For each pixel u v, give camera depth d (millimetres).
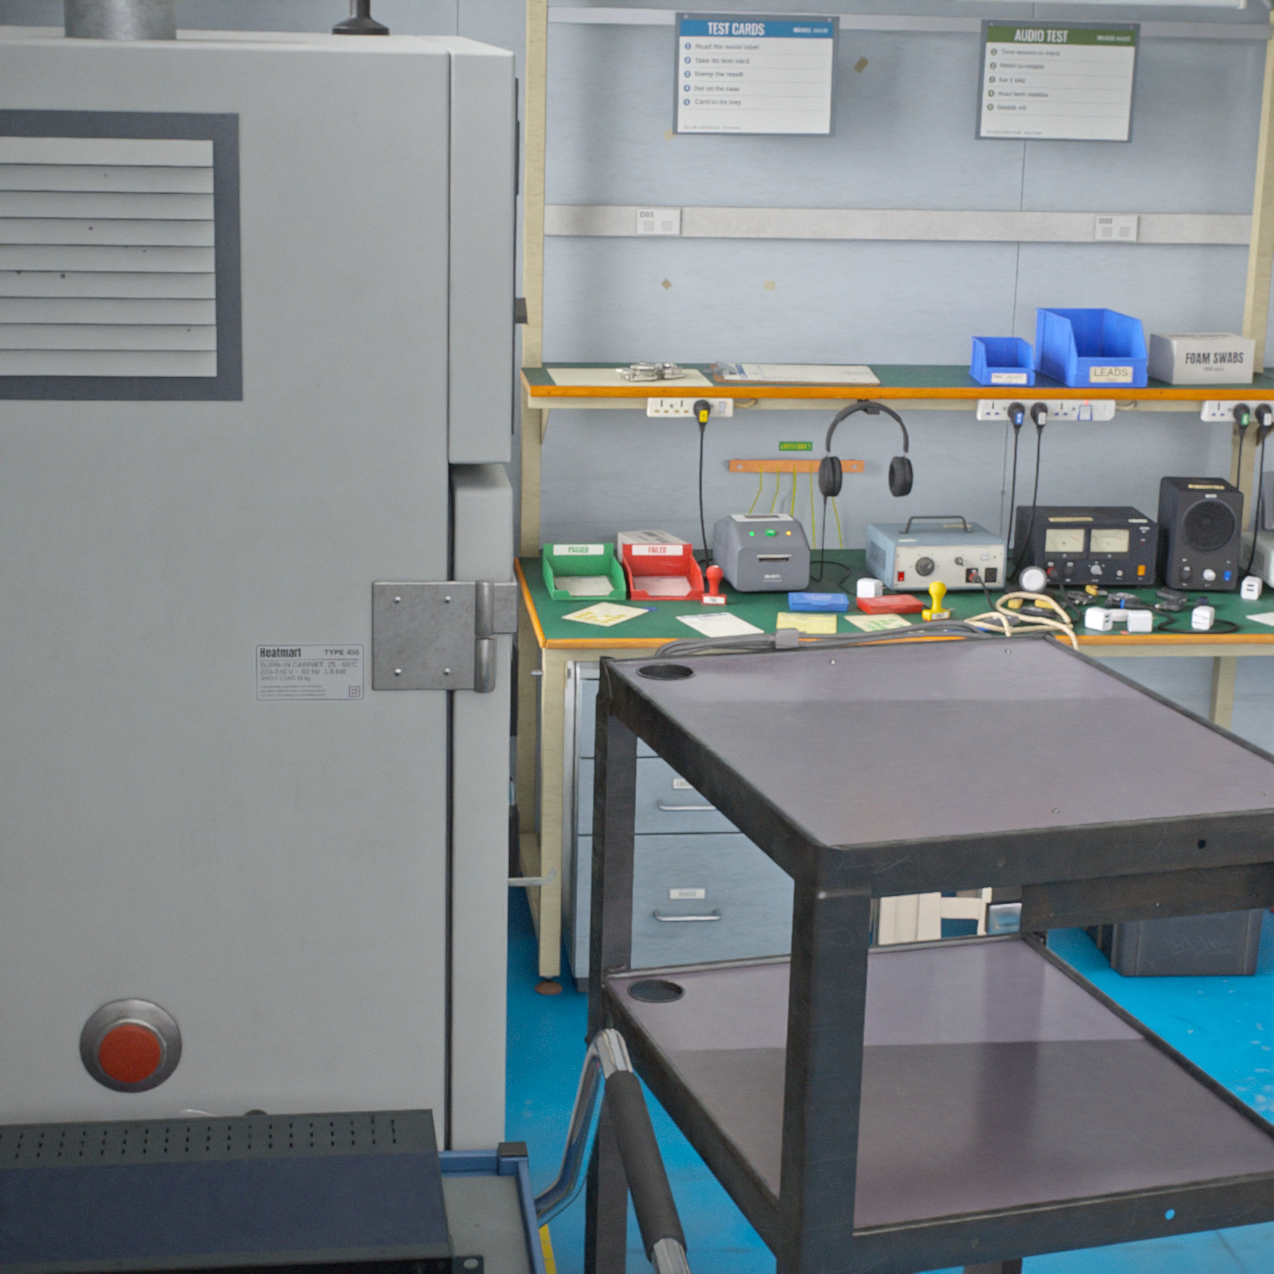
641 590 4553
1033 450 5085
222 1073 2044
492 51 1864
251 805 1988
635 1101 1822
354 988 2039
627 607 4498
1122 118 4819
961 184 4927
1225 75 4935
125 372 1881
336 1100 2062
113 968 2009
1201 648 4444
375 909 2023
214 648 1952
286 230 1877
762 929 4488
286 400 1909
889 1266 2286
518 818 2725
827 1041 2201
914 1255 2292
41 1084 2027
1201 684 5261
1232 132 4966
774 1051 2674
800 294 4945
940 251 4956
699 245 4896
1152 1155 2454
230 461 1916
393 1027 2051
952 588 4658
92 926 1998
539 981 4575
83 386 1887
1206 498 4671
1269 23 4833
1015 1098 2574
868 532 4780
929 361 5011
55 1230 1658
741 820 2347
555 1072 4187
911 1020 2766
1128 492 5132
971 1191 2369
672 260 4897
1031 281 4994
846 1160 2239
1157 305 5038
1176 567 4706
